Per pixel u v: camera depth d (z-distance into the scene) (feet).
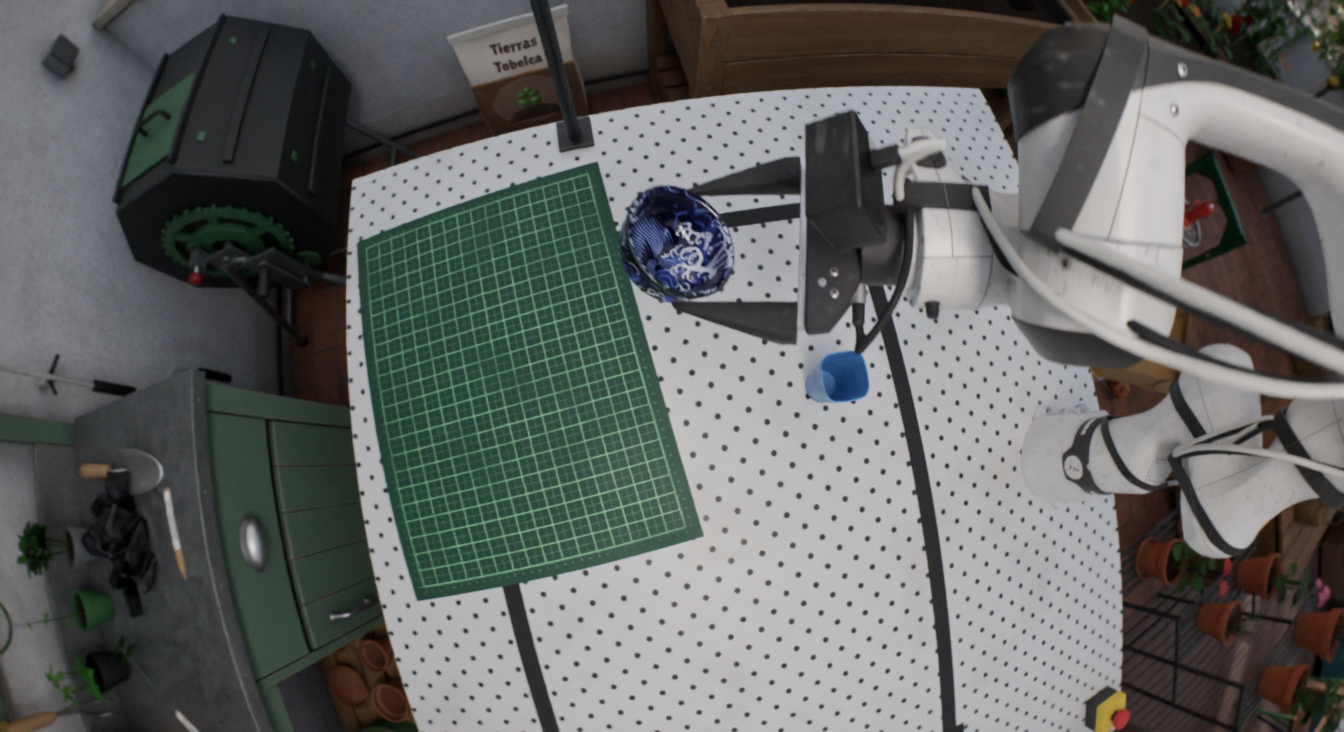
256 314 4.025
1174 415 1.210
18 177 1.115
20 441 1.067
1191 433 1.108
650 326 2.212
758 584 1.980
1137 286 0.480
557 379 2.143
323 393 4.476
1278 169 0.360
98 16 1.470
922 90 2.583
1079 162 0.504
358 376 2.125
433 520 1.989
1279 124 0.290
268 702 1.503
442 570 1.940
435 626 1.886
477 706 1.805
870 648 1.914
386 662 3.091
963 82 3.373
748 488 2.071
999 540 2.024
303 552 2.251
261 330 4.079
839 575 1.992
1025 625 1.921
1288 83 4.166
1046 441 1.980
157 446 1.555
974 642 1.909
